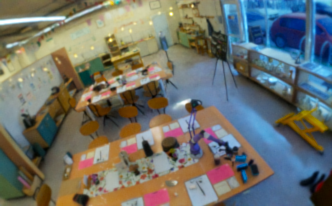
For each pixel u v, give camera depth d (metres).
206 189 1.445
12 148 2.475
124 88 4.066
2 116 3.000
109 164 2.032
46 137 3.927
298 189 1.699
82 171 2.010
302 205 1.505
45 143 3.860
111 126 4.186
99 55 8.810
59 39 8.244
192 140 1.682
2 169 2.246
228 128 2.062
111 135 3.854
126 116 3.106
